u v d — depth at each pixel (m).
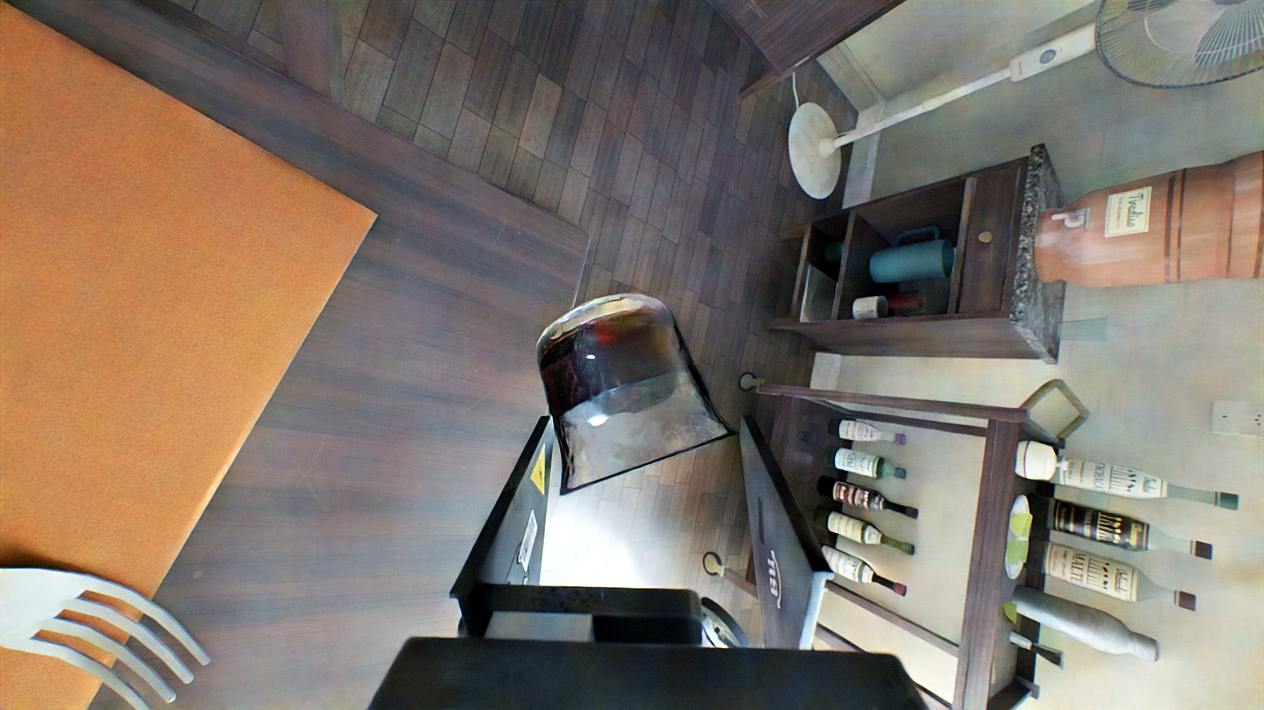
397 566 0.194
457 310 0.205
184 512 0.152
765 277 1.536
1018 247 0.943
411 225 0.192
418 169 0.193
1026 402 0.829
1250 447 0.871
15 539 0.130
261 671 0.167
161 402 0.147
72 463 0.135
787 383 1.642
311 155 0.170
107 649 0.139
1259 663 0.804
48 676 0.135
